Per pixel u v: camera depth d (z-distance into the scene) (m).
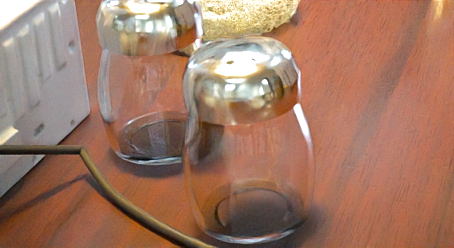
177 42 0.576
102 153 0.614
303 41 0.710
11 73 0.580
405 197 0.558
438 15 0.728
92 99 0.667
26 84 0.593
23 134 0.596
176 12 0.575
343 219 0.546
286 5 0.757
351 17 0.734
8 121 0.583
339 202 0.559
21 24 0.586
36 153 0.574
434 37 0.702
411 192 0.561
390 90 0.650
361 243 0.529
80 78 0.639
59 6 0.614
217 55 0.518
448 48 0.688
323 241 0.533
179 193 0.576
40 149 0.575
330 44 0.704
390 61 0.679
